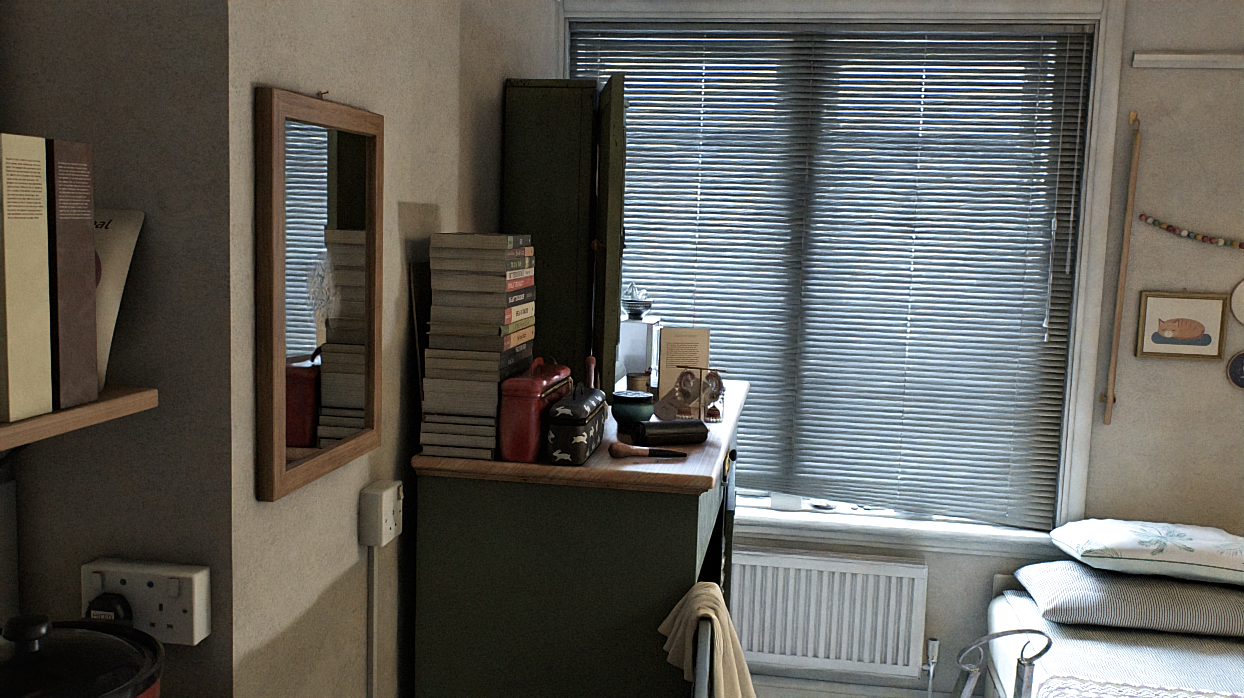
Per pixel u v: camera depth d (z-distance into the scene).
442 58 2.024
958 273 4.113
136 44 1.305
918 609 3.880
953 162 3.844
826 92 3.898
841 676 4.081
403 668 1.983
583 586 1.873
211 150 1.304
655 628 1.860
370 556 1.788
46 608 1.405
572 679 1.893
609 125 2.131
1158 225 3.724
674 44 3.953
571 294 2.438
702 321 4.045
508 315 1.898
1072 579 3.527
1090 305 3.786
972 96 3.816
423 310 1.954
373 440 1.722
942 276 3.892
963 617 3.986
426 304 1.970
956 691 2.337
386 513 1.753
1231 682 3.073
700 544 1.893
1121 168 3.741
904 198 3.886
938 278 3.891
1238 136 3.672
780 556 3.942
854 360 3.971
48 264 1.138
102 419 1.206
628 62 3.987
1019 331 3.867
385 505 1.747
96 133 1.325
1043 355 3.867
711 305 4.031
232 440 1.342
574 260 2.429
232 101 1.302
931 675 3.930
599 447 1.991
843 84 3.875
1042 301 3.843
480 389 1.866
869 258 3.933
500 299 1.886
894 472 3.989
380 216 1.704
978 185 3.848
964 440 3.937
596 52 4.011
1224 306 3.719
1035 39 3.759
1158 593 3.402
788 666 3.980
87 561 1.389
